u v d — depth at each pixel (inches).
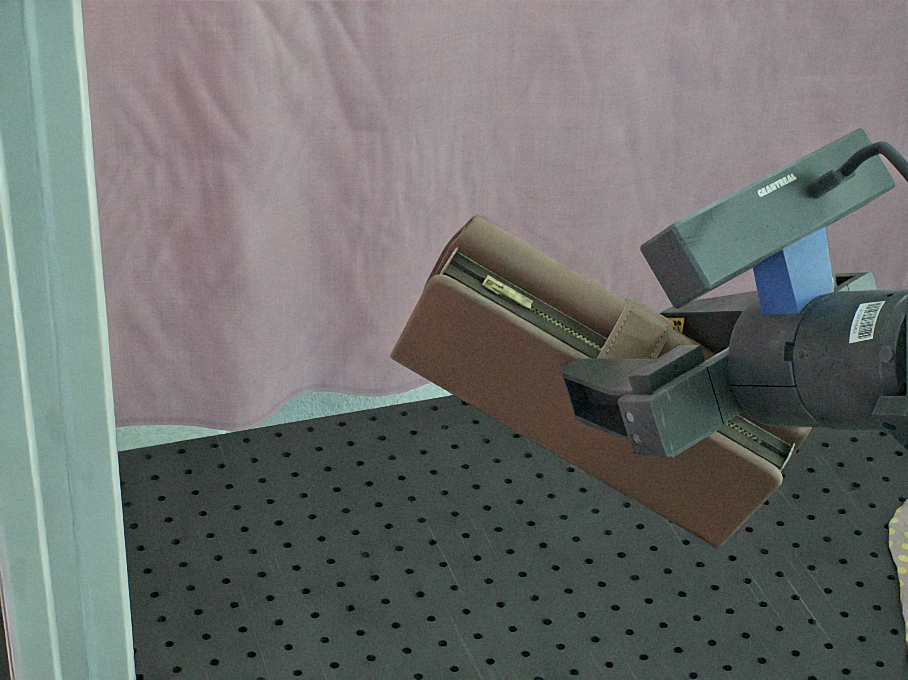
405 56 55.23
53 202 11.11
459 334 36.80
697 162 60.81
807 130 61.41
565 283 36.14
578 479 58.73
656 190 60.69
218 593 54.09
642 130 59.02
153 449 59.20
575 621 53.67
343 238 58.61
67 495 12.52
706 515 37.67
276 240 57.39
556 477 58.77
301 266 58.91
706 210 31.12
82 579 12.77
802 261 32.12
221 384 59.13
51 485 12.44
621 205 60.18
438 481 58.42
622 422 34.31
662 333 36.03
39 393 12.02
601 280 61.41
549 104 57.57
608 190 59.52
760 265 32.31
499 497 57.91
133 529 56.17
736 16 58.38
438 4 54.71
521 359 36.53
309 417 91.69
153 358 58.78
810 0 58.77
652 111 58.82
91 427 12.06
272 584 54.47
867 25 59.46
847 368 30.96
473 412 61.28
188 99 53.91
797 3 58.69
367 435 60.13
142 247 56.52
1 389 11.70
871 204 63.76
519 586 54.75
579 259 60.61
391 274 59.28
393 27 54.65
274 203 56.58
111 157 54.63
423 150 57.22
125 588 12.90
